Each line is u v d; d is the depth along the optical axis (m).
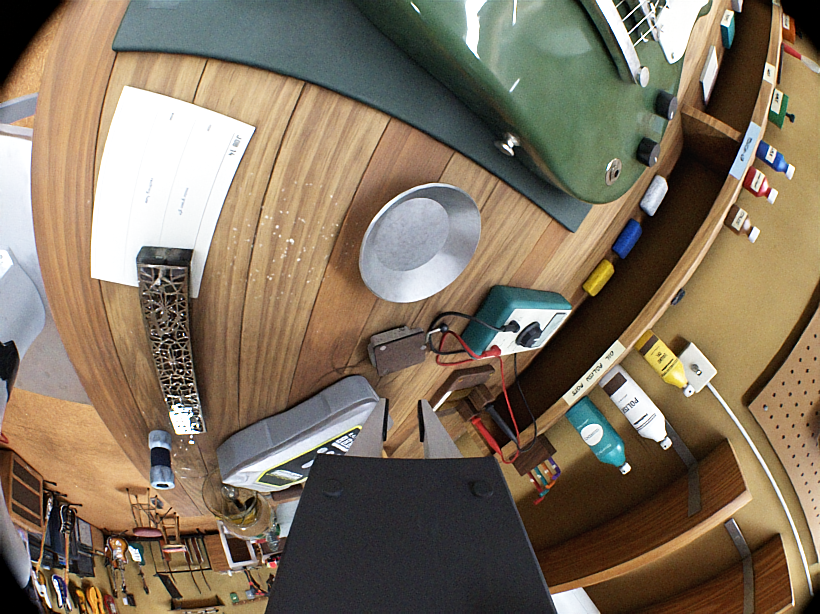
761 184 0.161
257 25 0.058
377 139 0.133
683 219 0.335
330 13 0.068
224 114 0.085
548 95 0.100
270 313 0.177
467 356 0.374
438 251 0.208
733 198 0.195
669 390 0.357
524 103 0.099
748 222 0.199
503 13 0.063
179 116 0.071
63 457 0.762
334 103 0.108
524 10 0.063
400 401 0.372
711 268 0.301
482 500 0.068
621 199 0.299
